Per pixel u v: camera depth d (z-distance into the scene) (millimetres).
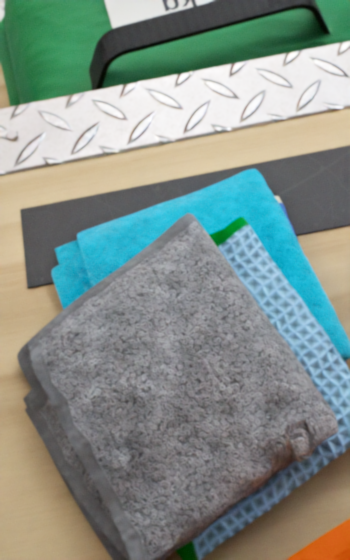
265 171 448
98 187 453
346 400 368
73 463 365
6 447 392
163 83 478
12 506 380
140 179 453
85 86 576
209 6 549
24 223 445
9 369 410
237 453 345
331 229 430
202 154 457
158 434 350
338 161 447
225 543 365
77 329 378
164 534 338
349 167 445
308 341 375
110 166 458
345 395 369
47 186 456
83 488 361
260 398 349
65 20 601
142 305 372
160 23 546
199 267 378
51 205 449
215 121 464
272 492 359
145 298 374
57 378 372
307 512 368
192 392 354
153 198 445
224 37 584
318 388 370
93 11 601
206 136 462
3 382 407
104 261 415
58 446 371
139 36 542
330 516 367
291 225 427
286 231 414
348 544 311
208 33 586
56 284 421
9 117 476
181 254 384
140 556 338
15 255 438
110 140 463
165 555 354
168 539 338
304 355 373
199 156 457
